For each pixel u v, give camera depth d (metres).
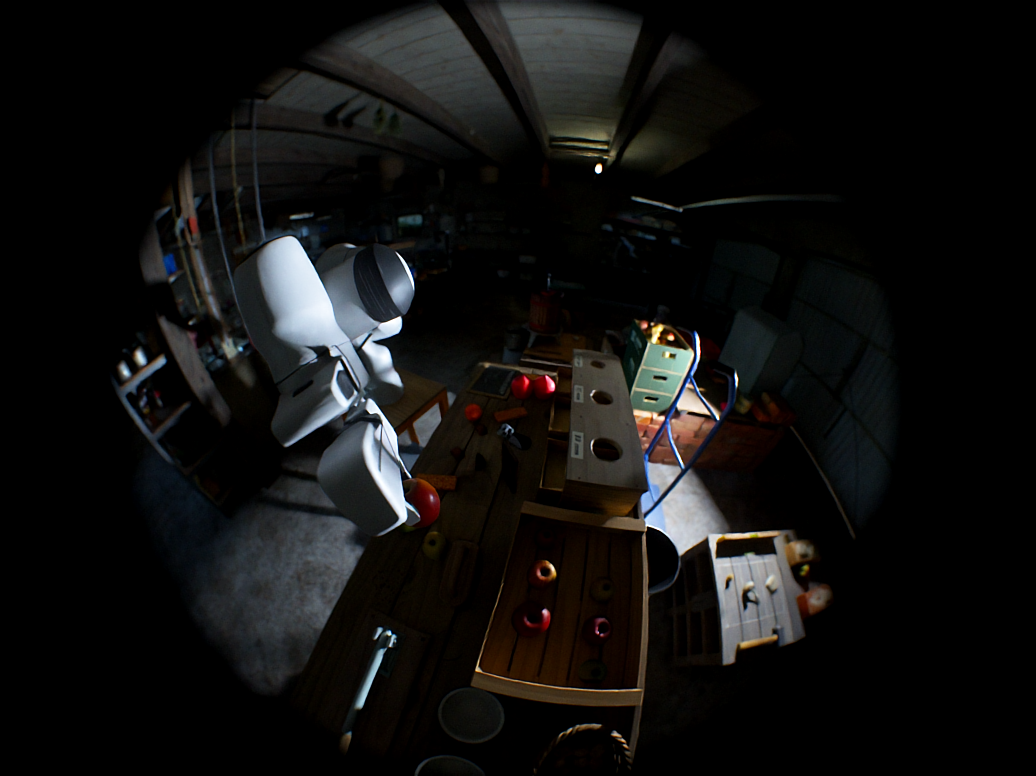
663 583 0.834
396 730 0.160
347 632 0.314
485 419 0.889
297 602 0.760
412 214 5.702
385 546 0.500
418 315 3.326
